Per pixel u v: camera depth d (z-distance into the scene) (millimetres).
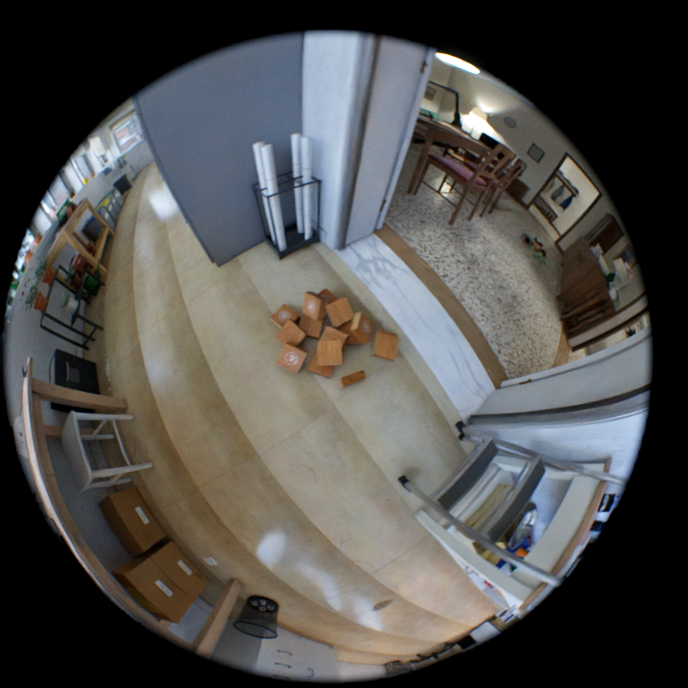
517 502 294
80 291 621
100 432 683
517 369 942
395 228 1147
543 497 374
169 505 649
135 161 1549
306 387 861
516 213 1656
